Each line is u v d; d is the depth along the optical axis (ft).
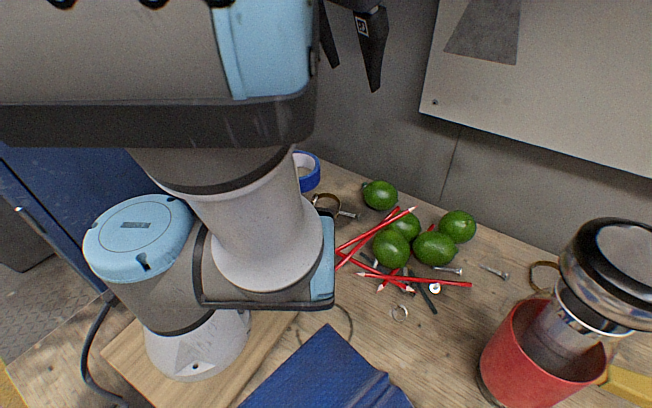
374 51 1.203
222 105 0.287
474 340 1.377
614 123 1.172
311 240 0.814
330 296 0.921
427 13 1.382
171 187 0.441
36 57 0.263
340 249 1.657
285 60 0.264
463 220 1.613
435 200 1.947
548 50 1.161
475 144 1.597
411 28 1.455
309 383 1.261
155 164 0.389
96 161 1.489
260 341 1.356
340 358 1.324
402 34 1.494
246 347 1.339
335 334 1.405
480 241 1.756
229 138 0.325
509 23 1.069
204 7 0.240
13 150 1.229
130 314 1.501
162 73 0.271
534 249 1.709
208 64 0.264
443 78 1.436
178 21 0.245
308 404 1.205
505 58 1.125
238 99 0.288
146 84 0.279
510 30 1.077
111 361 1.312
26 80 0.278
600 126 1.202
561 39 1.123
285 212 0.617
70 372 1.325
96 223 0.952
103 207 1.599
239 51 0.257
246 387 1.269
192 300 0.935
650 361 1.300
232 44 0.251
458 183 1.783
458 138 1.637
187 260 0.907
